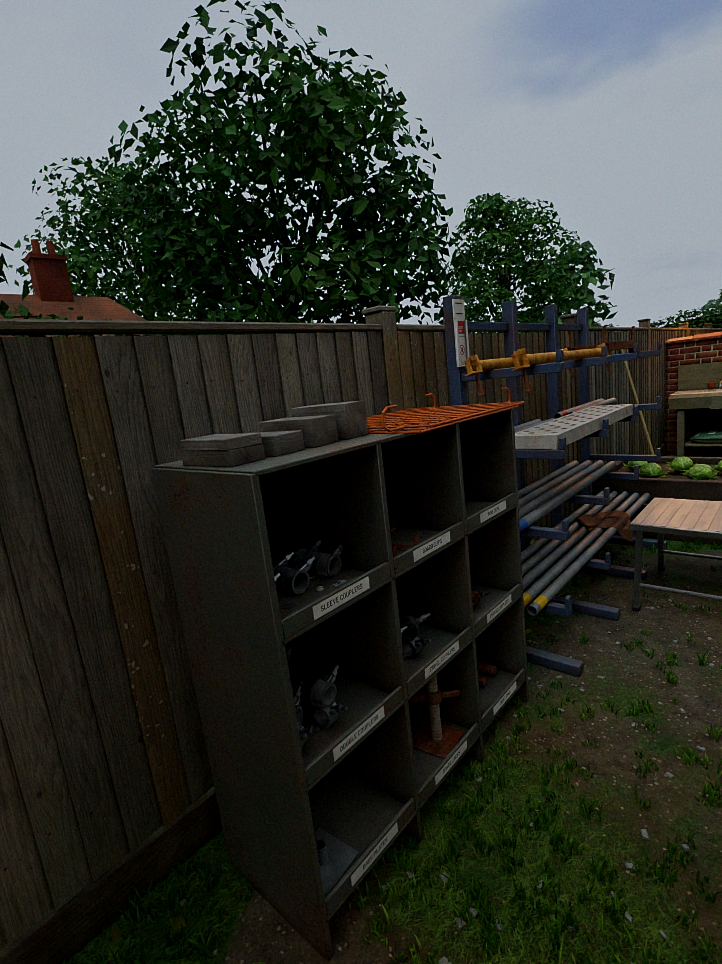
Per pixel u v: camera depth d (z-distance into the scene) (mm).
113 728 1372
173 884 1489
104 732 1352
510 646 2090
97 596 1328
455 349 2276
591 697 2091
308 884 1217
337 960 1243
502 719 2022
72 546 1274
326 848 1367
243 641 1165
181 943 1323
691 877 1340
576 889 1343
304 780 1147
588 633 2576
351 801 1563
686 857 1394
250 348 1655
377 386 2145
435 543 1511
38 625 1225
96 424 1305
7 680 1181
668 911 1266
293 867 1250
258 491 1012
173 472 1211
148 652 1440
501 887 1371
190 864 1547
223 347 1580
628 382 5125
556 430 2209
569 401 3879
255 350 1661
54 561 1250
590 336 4183
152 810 1473
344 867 1348
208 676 1335
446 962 1208
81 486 1288
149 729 1449
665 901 1289
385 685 1468
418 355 2360
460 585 1699
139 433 1392
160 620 1459
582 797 1622
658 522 2667
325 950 1234
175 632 1500
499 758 1818
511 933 1257
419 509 1745
